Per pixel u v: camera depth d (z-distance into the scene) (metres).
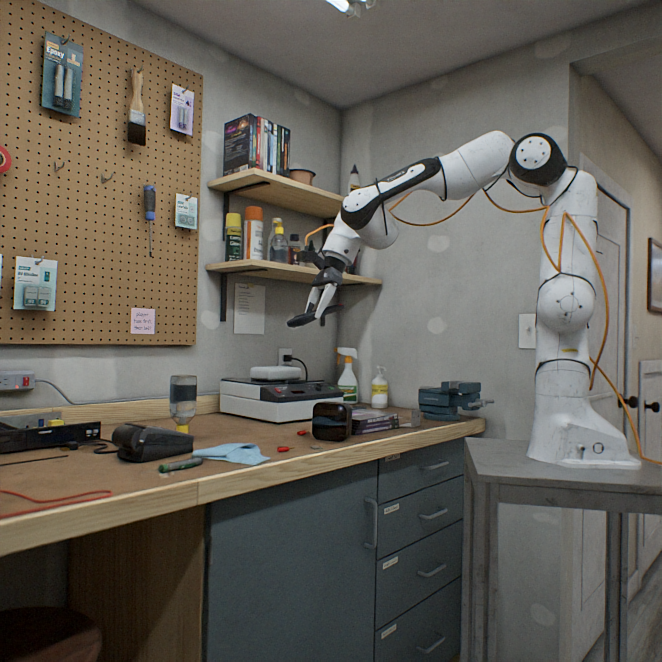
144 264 1.604
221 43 1.807
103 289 1.511
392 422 1.556
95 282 1.494
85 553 1.391
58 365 1.445
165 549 1.137
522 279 1.761
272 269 1.730
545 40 1.732
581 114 1.869
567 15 1.607
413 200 2.056
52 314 1.410
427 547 1.633
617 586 1.298
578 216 1.125
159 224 1.640
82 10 1.486
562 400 1.127
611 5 1.554
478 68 1.888
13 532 0.738
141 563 1.201
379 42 1.778
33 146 1.372
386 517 1.472
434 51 1.825
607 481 0.984
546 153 1.106
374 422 1.492
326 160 2.242
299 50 1.839
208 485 0.978
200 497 0.966
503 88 1.823
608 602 1.304
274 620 1.163
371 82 2.057
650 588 2.539
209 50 1.801
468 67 1.914
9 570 1.359
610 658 1.291
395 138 2.121
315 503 1.258
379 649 1.452
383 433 1.482
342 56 1.872
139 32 1.612
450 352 1.931
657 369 2.789
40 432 1.175
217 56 1.826
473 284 1.878
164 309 1.655
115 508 0.847
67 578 1.467
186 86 1.708
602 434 1.108
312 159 2.179
